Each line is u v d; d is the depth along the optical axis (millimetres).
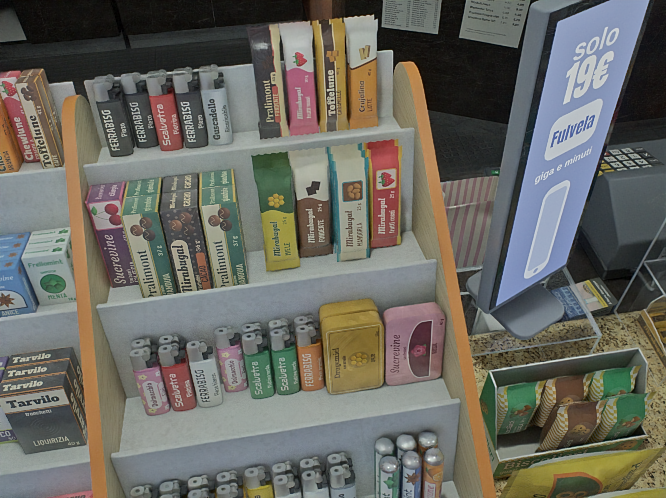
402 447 609
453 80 2440
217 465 606
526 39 445
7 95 636
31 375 585
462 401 606
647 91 2411
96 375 569
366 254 677
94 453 558
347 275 621
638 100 2437
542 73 452
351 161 612
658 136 2610
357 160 613
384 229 673
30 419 588
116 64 2988
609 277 1013
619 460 621
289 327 638
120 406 638
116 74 2934
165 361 610
